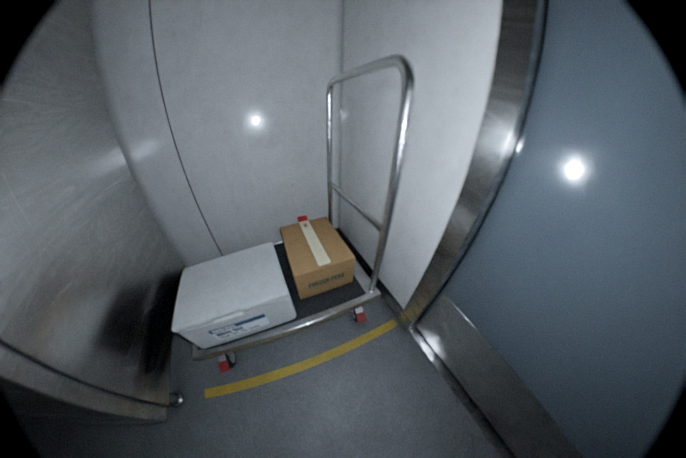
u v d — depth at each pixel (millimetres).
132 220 452
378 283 904
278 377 581
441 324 595
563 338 204
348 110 699
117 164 367
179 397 423
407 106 301
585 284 168
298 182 908
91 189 256
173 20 229
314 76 609
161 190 586
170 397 382
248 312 470
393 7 277
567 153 163
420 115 397
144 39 216
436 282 517
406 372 604
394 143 527
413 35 289
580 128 126
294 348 686
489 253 379
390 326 776
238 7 304
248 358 627
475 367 453
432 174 435
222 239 888
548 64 122
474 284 439
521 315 308
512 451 256
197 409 417
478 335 439
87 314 193
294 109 673
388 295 837
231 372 567
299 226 808
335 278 684
